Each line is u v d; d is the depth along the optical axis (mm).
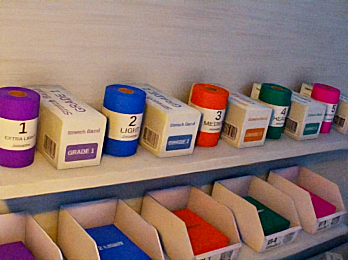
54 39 894
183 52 1087
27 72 885
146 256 1010
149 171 843
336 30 1397
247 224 1213
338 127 1258
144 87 989
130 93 842
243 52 1198
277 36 1252
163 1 1006
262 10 1186
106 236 1051
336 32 1400
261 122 1020
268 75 1284
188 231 1135
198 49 1110
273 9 1208
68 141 758
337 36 1410
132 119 842
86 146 782
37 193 723
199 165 912
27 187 709
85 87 971
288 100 1081
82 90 970
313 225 1318
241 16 1152
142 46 1017
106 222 1117
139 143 926
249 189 1388
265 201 1346
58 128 753
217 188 1284
